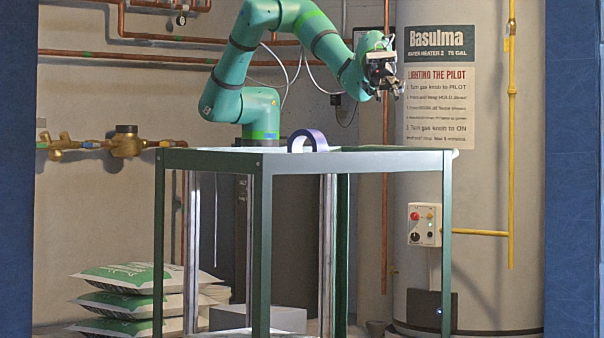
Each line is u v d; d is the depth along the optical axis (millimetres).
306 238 6519
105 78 6518
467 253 5609
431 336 5655
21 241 2058
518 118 5657
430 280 5655
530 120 5683
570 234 1304
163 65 6820
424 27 5768
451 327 5582
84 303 5842
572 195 1306
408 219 5670
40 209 6185
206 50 7064
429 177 5708
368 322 5749
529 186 5663
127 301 5741
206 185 7031
